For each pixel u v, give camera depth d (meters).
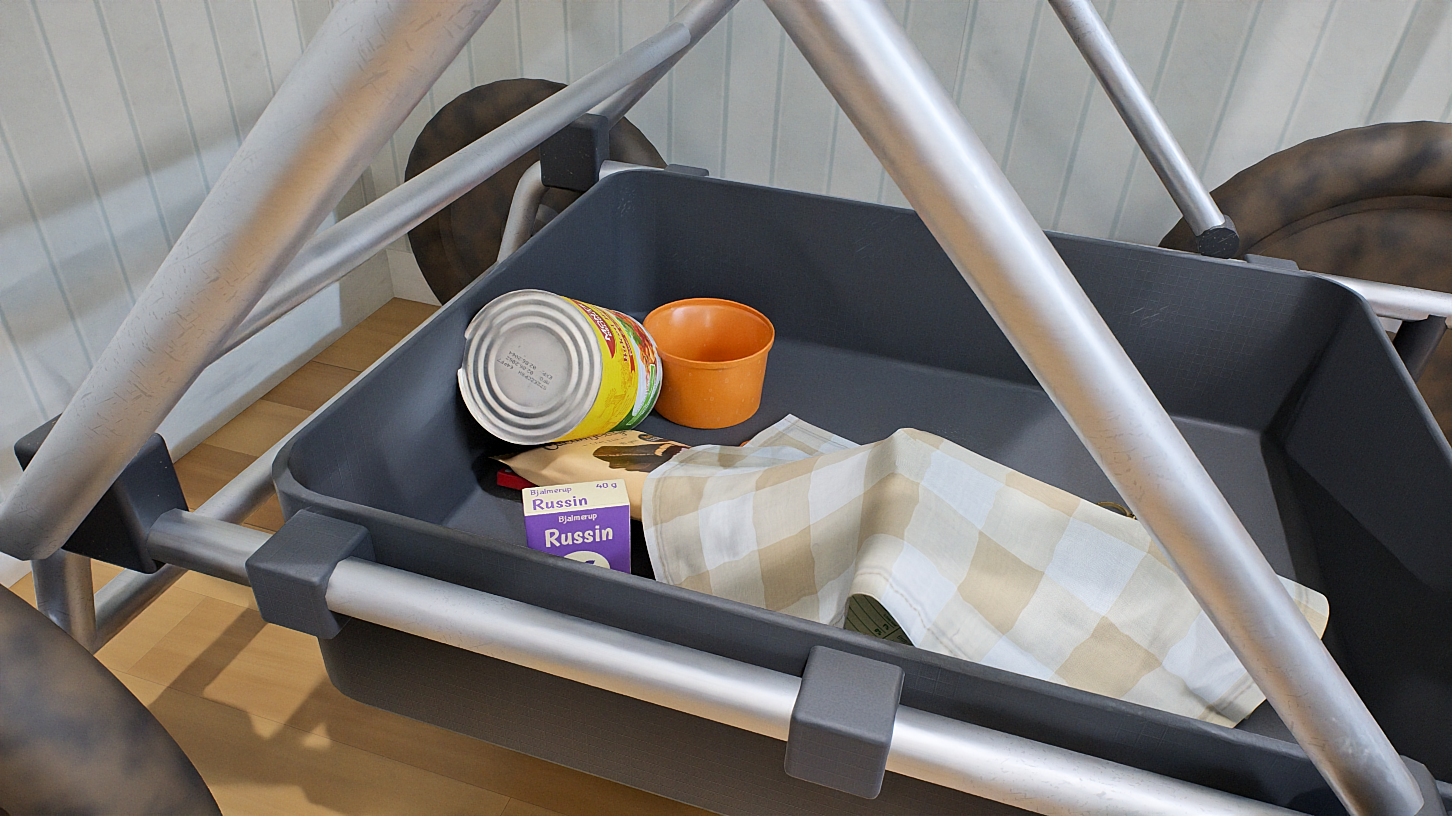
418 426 0.447
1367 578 0.440
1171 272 0.561
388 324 0.900
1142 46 0.643
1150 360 0.593
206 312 0.227
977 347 0.623
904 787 0.325
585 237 0.591
